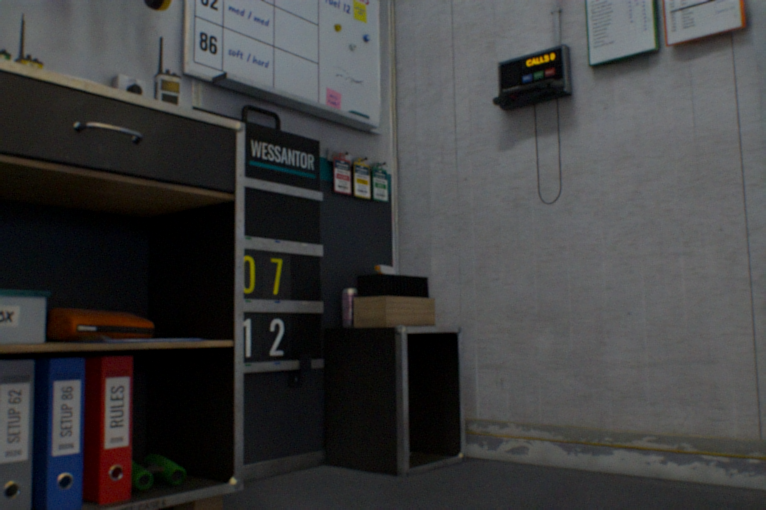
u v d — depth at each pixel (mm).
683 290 2086
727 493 1854
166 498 1457
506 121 2520
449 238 2641
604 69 2297
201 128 1606
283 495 1938
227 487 1578
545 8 2450
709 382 2020
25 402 1329
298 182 2339
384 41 2825
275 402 2235
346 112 2473
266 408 2205
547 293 2370
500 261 2492
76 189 1526
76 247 1752
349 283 2549
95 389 1464
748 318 1966
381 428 2231
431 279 2679
